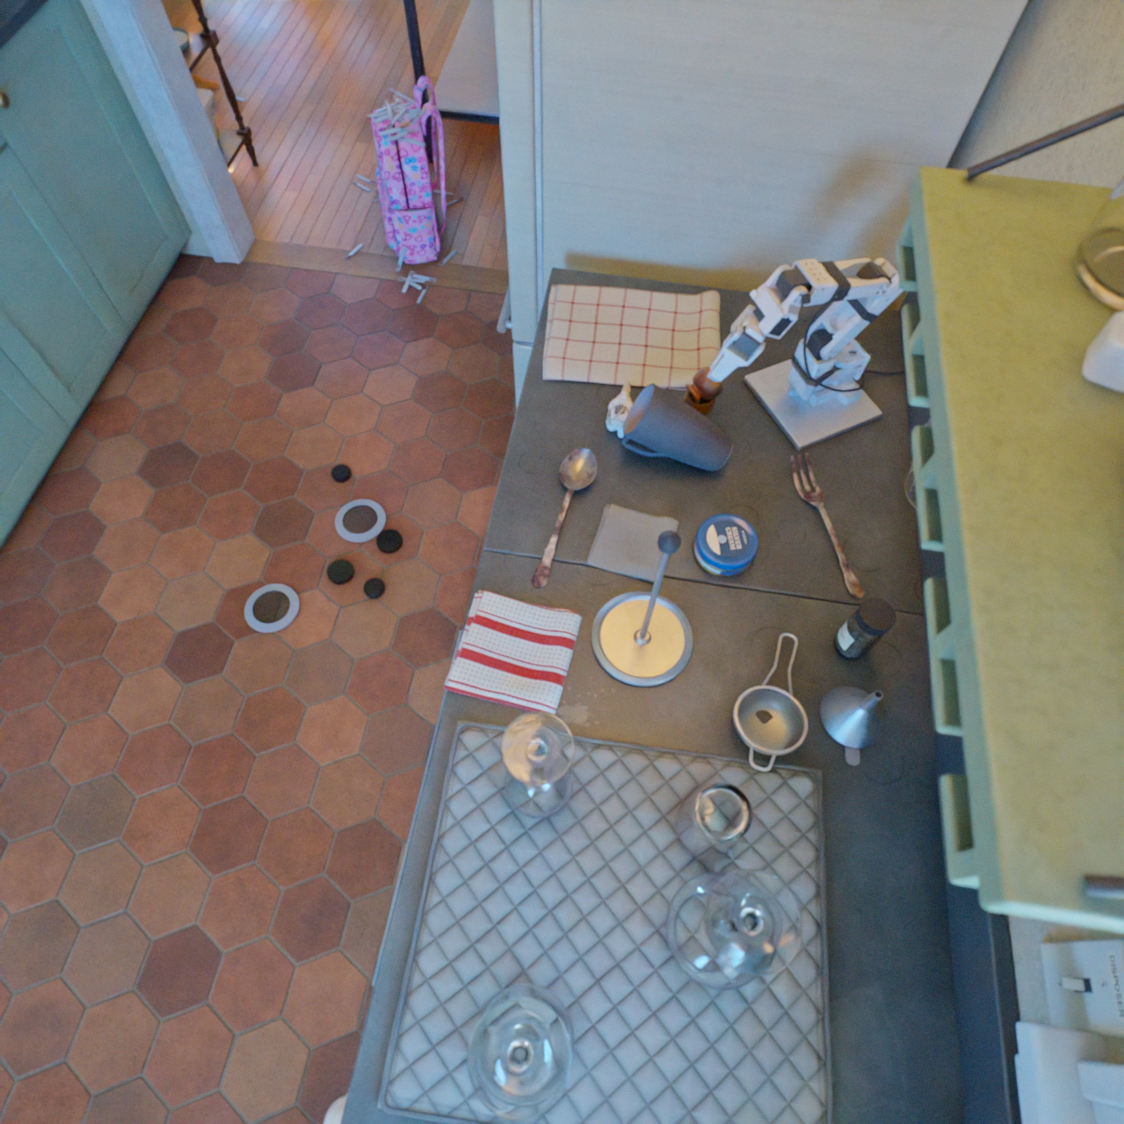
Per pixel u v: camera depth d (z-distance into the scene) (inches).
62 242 80.11
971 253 19.12
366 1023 31.32
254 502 85.94
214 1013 61.79
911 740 37.69
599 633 39.78
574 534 43.08
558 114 46.76
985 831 12.58
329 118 122.14
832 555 42.81
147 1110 58.55
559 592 41.25
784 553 42.80
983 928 30.84
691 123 45.97
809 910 33.57
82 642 77.19
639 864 34.34
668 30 41.71
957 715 15.12
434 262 106.09
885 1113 30.24
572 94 45.56
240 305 101.11
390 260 106.07
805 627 40.58
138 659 76.44
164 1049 60.50
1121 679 13.57
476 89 111.52
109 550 82.47
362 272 104.75
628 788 35.98
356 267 105.21
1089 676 13.58
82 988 62.40
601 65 43.86
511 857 34.36
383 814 69.68
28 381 78.39
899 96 42.83
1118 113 18.48
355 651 77.41
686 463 44.40
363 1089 30.22
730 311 52.17
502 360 97.41
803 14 40.05
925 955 33.03
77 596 79.70
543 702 37.64
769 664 39.49
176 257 104.92
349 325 99.77
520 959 32.38
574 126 47.26
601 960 32.42
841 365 45.62
